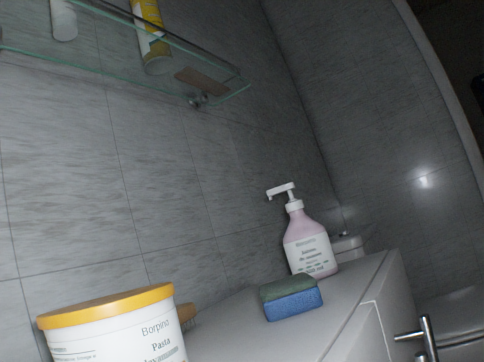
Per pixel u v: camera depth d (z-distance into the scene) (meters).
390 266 0.433
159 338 0.209
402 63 1.387
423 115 1.343
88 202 0.460
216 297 0.612
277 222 0.935
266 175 0.985
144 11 0.591
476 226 1.214
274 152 1.100
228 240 0.712
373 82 1.462
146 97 0.654
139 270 0.492
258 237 0.819
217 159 0.792
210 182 0.735
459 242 1.252
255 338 0.307
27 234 0.366
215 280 0.629
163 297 0.223
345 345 0.220
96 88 0.547
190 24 0.937
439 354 0.755
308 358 0.216
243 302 0.527
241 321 0.397
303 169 1.284
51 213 0.404
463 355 0.721
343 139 1.541
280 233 0.926
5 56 0.409
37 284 0.353
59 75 0.487
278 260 0.862
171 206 0.604
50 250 0.385
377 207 1.453
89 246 0.435
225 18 1.202
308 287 0.351
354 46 1.505
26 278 0.345
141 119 0.619
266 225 0.875
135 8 0.600
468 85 3.639
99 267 0.436
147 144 0.609
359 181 1.499
